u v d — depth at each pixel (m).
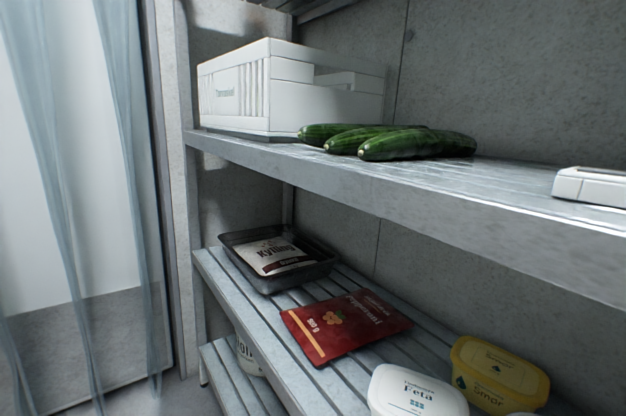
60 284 0.896
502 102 0.520
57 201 0.839
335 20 0.839
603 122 0.419
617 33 0.398
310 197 1.054
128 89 0.865
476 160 0.431
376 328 0.594
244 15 0.929
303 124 0.560
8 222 0.792
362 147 0.330
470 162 0.398
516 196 0.198
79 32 0.773
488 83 0.535
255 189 1.113
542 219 0.165
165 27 0.821
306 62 0.531
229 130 0.657
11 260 0.816
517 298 0.539
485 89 0.540
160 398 1.073
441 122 0.617
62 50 0.764
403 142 0.351
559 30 0.446
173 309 1.074
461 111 0.581
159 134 0.878
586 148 0.437
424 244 0.688
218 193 1.035
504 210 0.180
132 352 1.076
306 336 0.569
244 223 1.125
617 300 0.144
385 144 0.335
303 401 0.459
